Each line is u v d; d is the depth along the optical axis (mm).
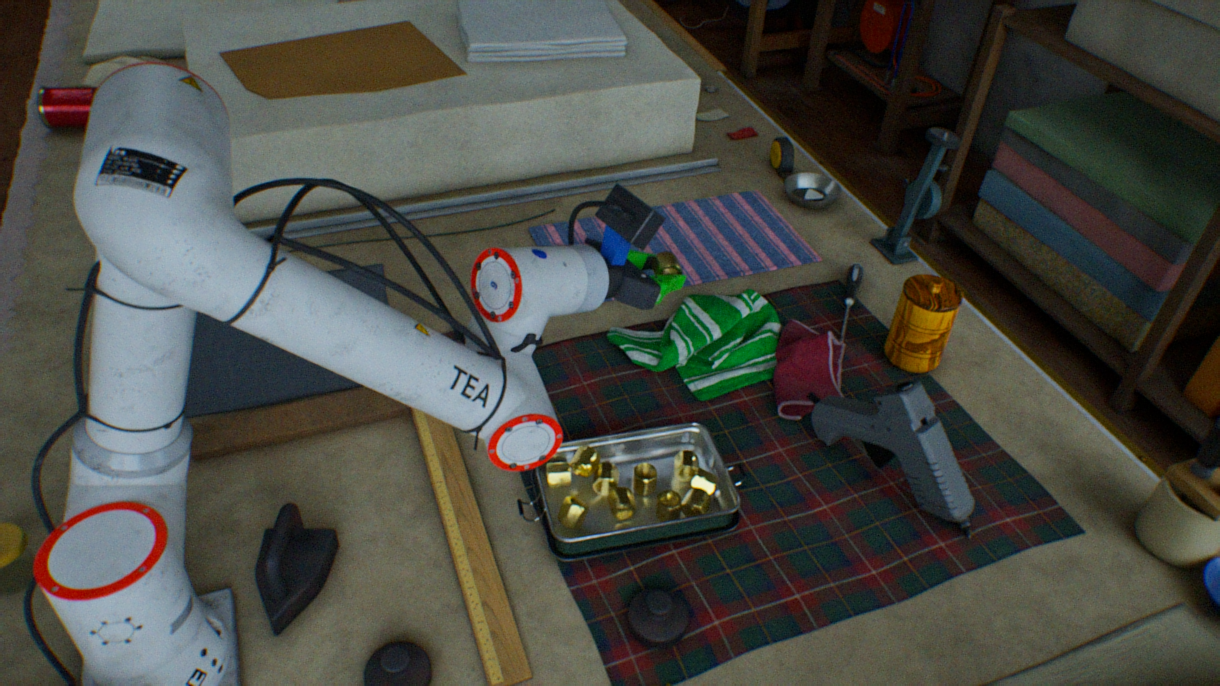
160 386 919
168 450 978
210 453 1281
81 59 2263
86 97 1945
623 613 1124
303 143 1686
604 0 2255
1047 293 2982
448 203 1813
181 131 744
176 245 695
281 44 1947
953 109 3927
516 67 1929
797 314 1605
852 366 1504
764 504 1268
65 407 1351
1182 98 2424
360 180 1776
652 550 1199
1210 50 2327
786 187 1908
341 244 1705
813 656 1093
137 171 696
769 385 1459
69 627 894
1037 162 2964
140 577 875
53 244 1663
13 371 1405
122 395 909
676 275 1143
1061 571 1207
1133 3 2504
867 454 1312
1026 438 1396
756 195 1910
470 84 1846
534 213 1822
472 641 1087
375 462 1296
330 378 1423
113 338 872
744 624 1120
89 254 1645
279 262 731
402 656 1019
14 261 1614
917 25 3576
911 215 1714
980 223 3256
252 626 1089
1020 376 1507
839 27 4555
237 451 1296
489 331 930
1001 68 3808
